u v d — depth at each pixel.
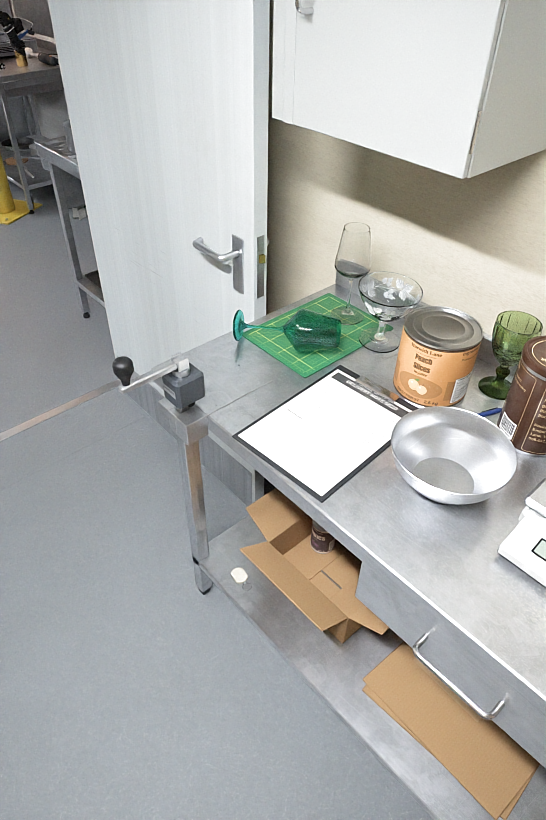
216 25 1.178
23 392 2.590
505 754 1.299
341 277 1.528
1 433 2.382
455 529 0.943
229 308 1.615
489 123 0.841
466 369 1.117
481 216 1.181
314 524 1.672
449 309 1.179
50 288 3.299
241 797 1.412
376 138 0.953
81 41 1.599
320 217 1.533
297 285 1.729
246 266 1.467
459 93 0.813
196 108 1.344
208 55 1.235
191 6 1.208
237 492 2.114
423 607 0.860
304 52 0.987
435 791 1.255
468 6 0.751
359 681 1.441
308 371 1.254
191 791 1.420
